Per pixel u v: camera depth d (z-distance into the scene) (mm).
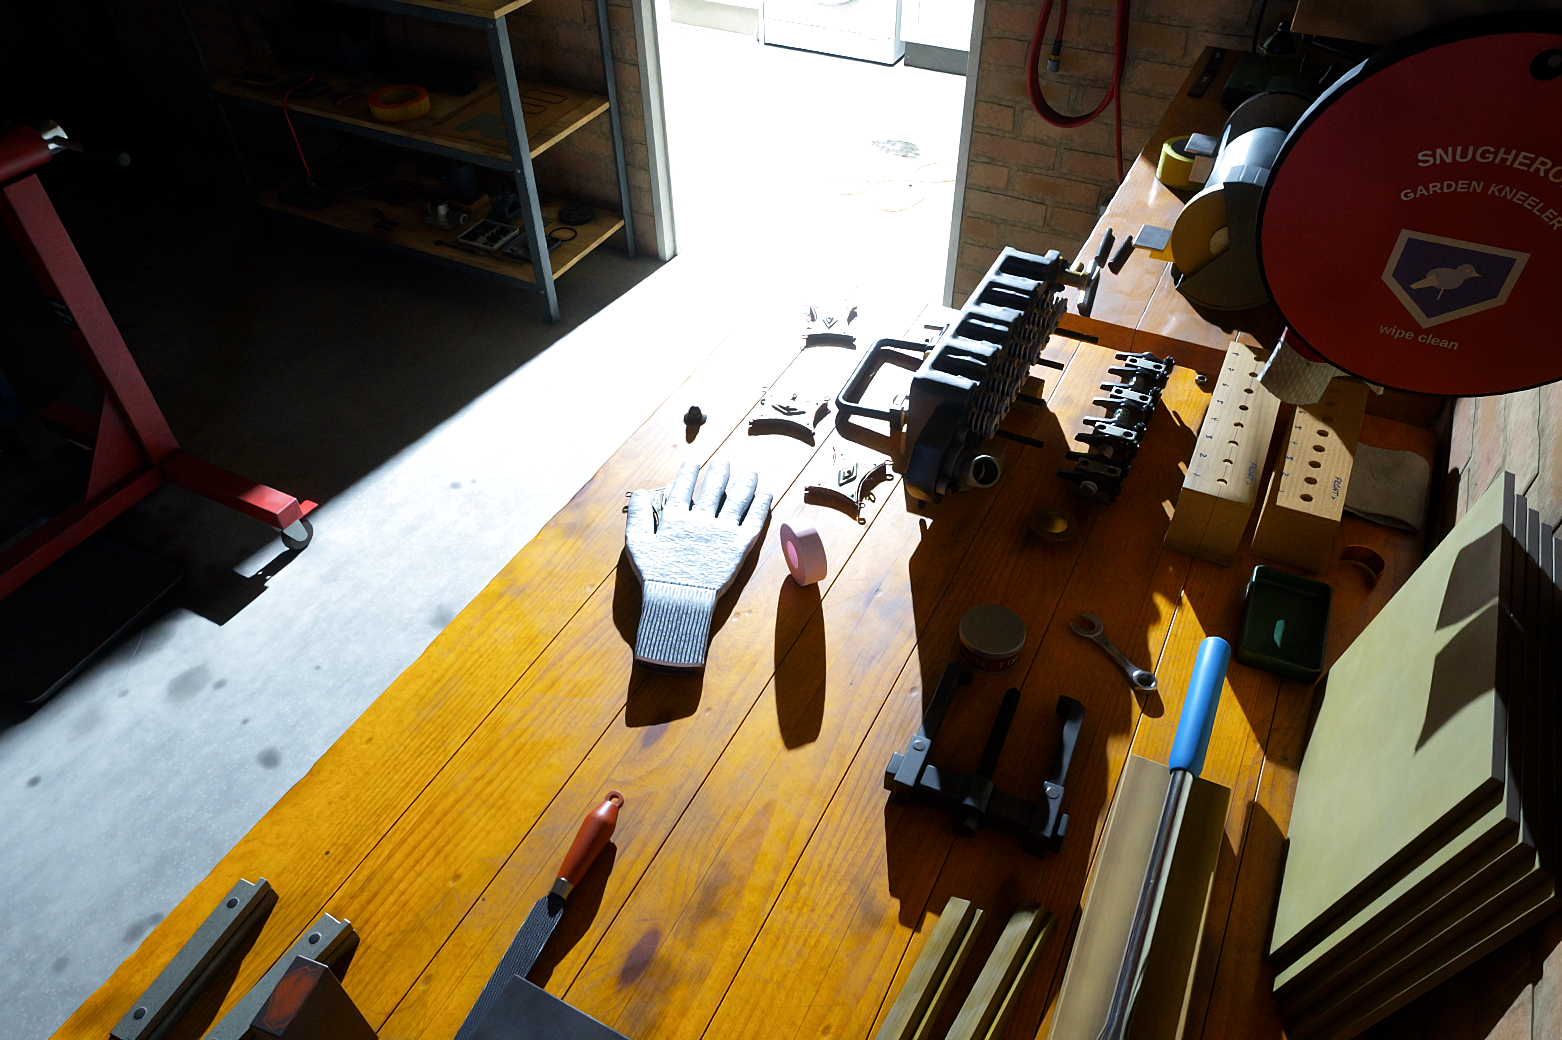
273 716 2088
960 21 4159
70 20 3953
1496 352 733
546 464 2623
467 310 3135
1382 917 690
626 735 986
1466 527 821
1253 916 850
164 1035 795
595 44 2938
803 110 4124
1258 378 899
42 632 2252
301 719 2081
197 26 3648
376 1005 812
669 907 864
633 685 1028
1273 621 1067
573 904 868
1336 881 755
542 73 3086
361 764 968
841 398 1323
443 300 3177
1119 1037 724
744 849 900
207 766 2007
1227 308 1408
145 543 2447
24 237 2019
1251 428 1154
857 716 997
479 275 3093
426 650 1064
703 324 3059
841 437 1294
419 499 2539
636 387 2846
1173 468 1242
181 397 2850
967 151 2623
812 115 4089
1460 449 1164
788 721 994
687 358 2939
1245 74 2007
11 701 2126
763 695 1016
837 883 877
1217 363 1426
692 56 4549
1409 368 767
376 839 913
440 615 2271
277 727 2069
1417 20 664
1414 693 772
